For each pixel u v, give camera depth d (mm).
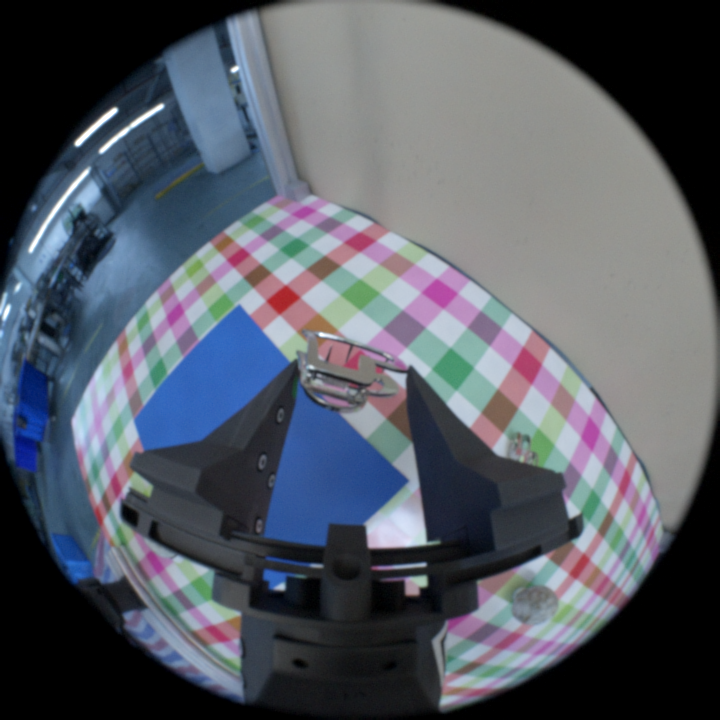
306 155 340
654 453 132
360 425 254
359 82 155
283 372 103
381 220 364
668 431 99
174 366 301
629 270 111
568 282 190
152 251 1814
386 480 228
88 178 2182
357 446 244
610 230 106
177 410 272
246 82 171
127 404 282
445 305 303
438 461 79
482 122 130
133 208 2977
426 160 218
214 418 265
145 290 1554
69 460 937
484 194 204
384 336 292
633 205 64
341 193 377
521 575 156
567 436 220
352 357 284
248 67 133
